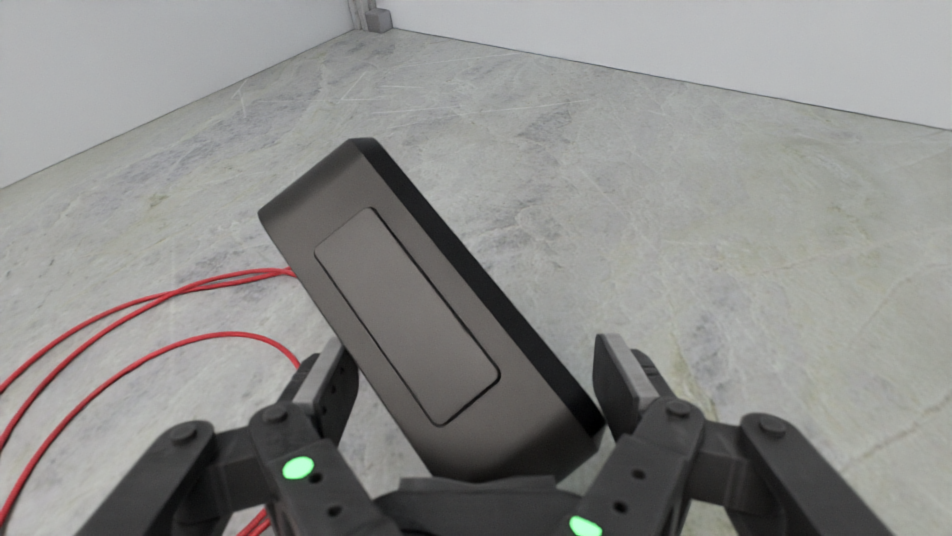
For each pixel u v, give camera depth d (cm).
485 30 63.2
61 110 49.3
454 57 62.3
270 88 60.2
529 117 48.9
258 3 61.1
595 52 55.8
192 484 9.6
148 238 39.7
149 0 51.8
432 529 8.2
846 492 8.6
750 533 10.1
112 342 31.7
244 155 48.4
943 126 40.9
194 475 9.7
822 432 23.4
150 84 54.9
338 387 13.5
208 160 48.3
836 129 42.4
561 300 30.9
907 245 31.7
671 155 41.7
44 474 25.4
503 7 59.5
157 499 8.8
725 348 27.3
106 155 51.0
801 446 9.8
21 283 36.9
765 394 25.1
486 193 40.1
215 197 43.3
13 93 45.9
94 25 48.9
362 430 25.6
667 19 48.9
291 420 10.9
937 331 26.9
